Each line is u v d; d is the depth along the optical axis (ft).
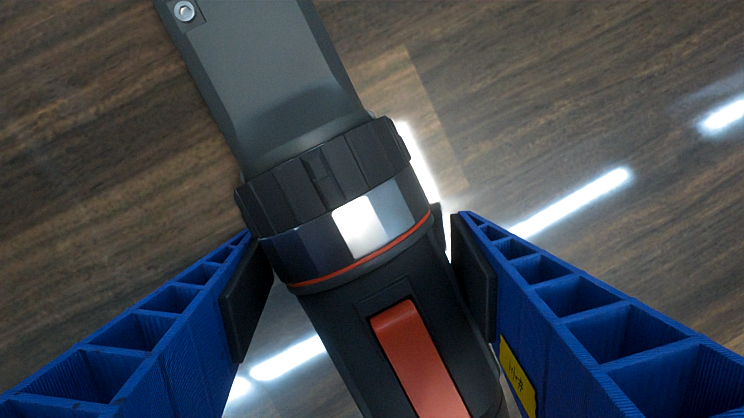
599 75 0.387
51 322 0.351
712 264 0.422
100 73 0.337
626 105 0.393
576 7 0.378
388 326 0.254
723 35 0.398
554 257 0.238
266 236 0.271
